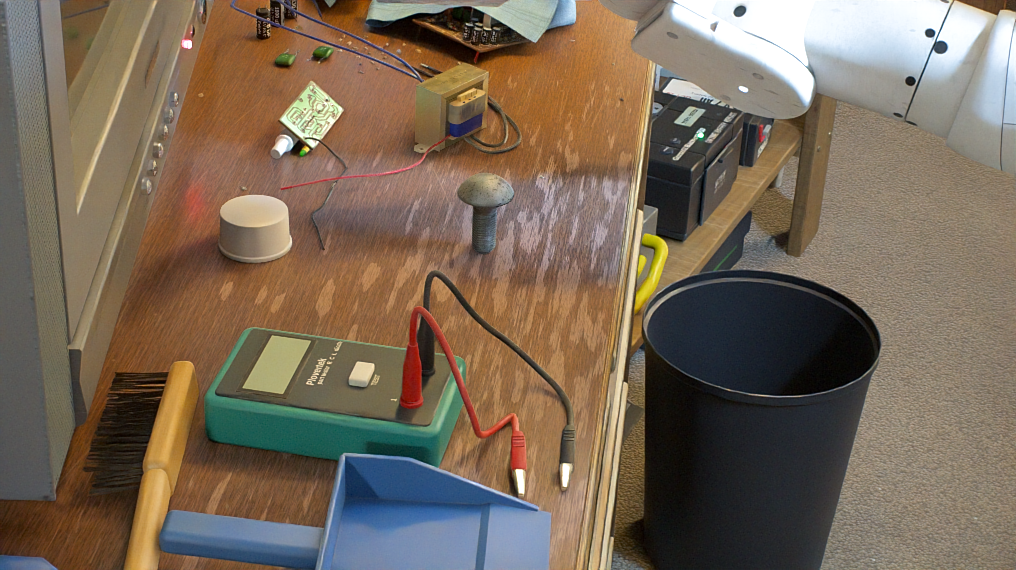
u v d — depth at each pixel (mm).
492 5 1096
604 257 1071
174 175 1135
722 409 1898
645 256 2234
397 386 904
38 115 760
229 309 1008
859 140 3032
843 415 1926
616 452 1739
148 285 1025
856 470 2263
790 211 2817
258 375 906
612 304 1028
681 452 1961
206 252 1058
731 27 1074
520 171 1158
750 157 2508
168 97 1087
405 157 1167
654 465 2018
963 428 2348
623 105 1244
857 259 2701
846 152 2993
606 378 966
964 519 2189
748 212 2654
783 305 2091
